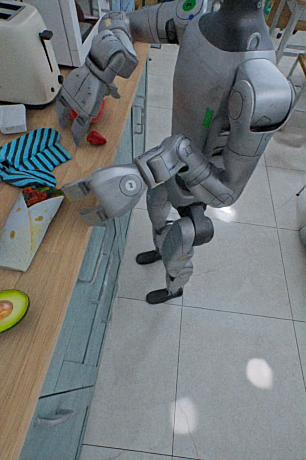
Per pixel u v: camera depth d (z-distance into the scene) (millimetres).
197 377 1104
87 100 476
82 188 397
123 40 472
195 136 481
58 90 728
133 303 1261
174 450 966
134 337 1174
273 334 1231
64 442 652
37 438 456
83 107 484
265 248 1503
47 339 385
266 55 370
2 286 424
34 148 600
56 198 499
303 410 1071
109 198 393
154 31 516
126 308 1245
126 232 1297
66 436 663
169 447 969
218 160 529
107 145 641
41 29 614
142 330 1194
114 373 1087
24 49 579
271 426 1031
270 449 992
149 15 504
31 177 521
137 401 1039
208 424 1017
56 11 700
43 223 466
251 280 1381
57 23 723
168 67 2650
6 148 599
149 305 1262
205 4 460
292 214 1667
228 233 1541
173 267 863
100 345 992
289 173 1888
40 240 462
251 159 414
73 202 533
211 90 396
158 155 392
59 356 491
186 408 1040
